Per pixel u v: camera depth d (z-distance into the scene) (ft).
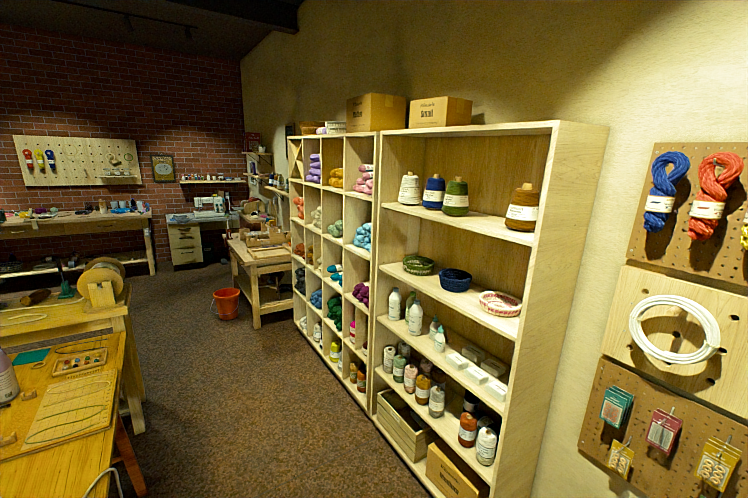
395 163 5.866
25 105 13.219
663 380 3.449
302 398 8.084
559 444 4.651
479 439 4.737
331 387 8.494
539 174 4.378
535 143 4.372
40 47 13.040
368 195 6.490
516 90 4.541
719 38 2.906
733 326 2.966
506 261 4.968
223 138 17.187
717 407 3.214
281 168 13.298
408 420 7.067
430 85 5.881
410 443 6.109
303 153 8.606
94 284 5.949
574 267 4.046
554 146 3.226
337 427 7.271
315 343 9.761
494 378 4.836
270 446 6.750
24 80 13.037
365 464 6.432
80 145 14.370
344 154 6.762
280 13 10.043
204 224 17.640
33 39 12.891
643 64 3.365
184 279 15.035
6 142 13.201
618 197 3.690
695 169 3.077
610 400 3.714
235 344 10.206
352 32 7.770
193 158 16.708
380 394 6.918
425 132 4.706
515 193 3.983
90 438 3.910
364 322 7.434
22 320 5.648
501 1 4.565
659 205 3.083
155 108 15.406
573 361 4.340
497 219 4.756
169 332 10.735
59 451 3.733
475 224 4.356
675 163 2.993
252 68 14.981
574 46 3.874
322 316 8.863
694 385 3.244
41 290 6.359
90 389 4.612
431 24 5.686
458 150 5.481
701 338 3.157
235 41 13.641
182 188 16.785
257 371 9.006
